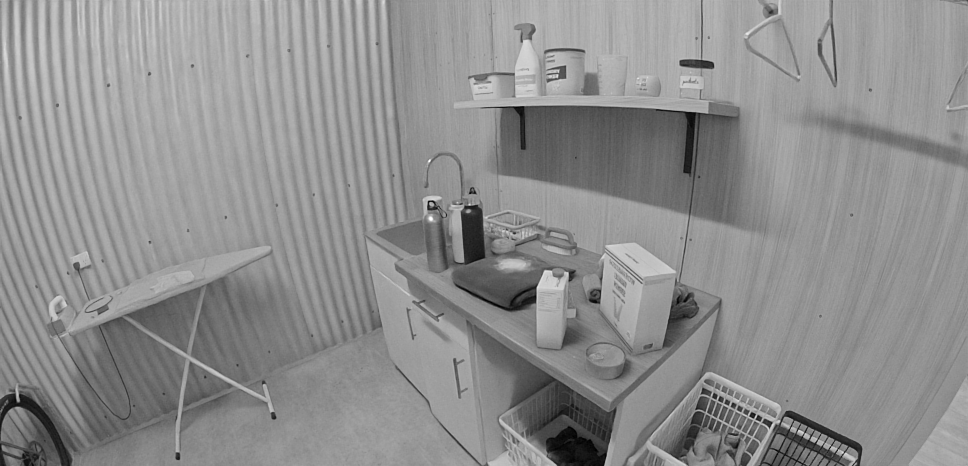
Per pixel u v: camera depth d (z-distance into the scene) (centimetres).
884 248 64.0
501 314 102.1
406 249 196.6
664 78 96.6
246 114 160.9
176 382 169.5
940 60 39.5
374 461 158.8
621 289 84.9
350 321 242.5
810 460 90.7
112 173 120.1
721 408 108.4
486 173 176.0
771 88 74.8
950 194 47.3
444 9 159.4
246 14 138.9
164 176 140.5
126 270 137.4
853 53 55.5
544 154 144.0
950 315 52.2
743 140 85.8
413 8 178.5
